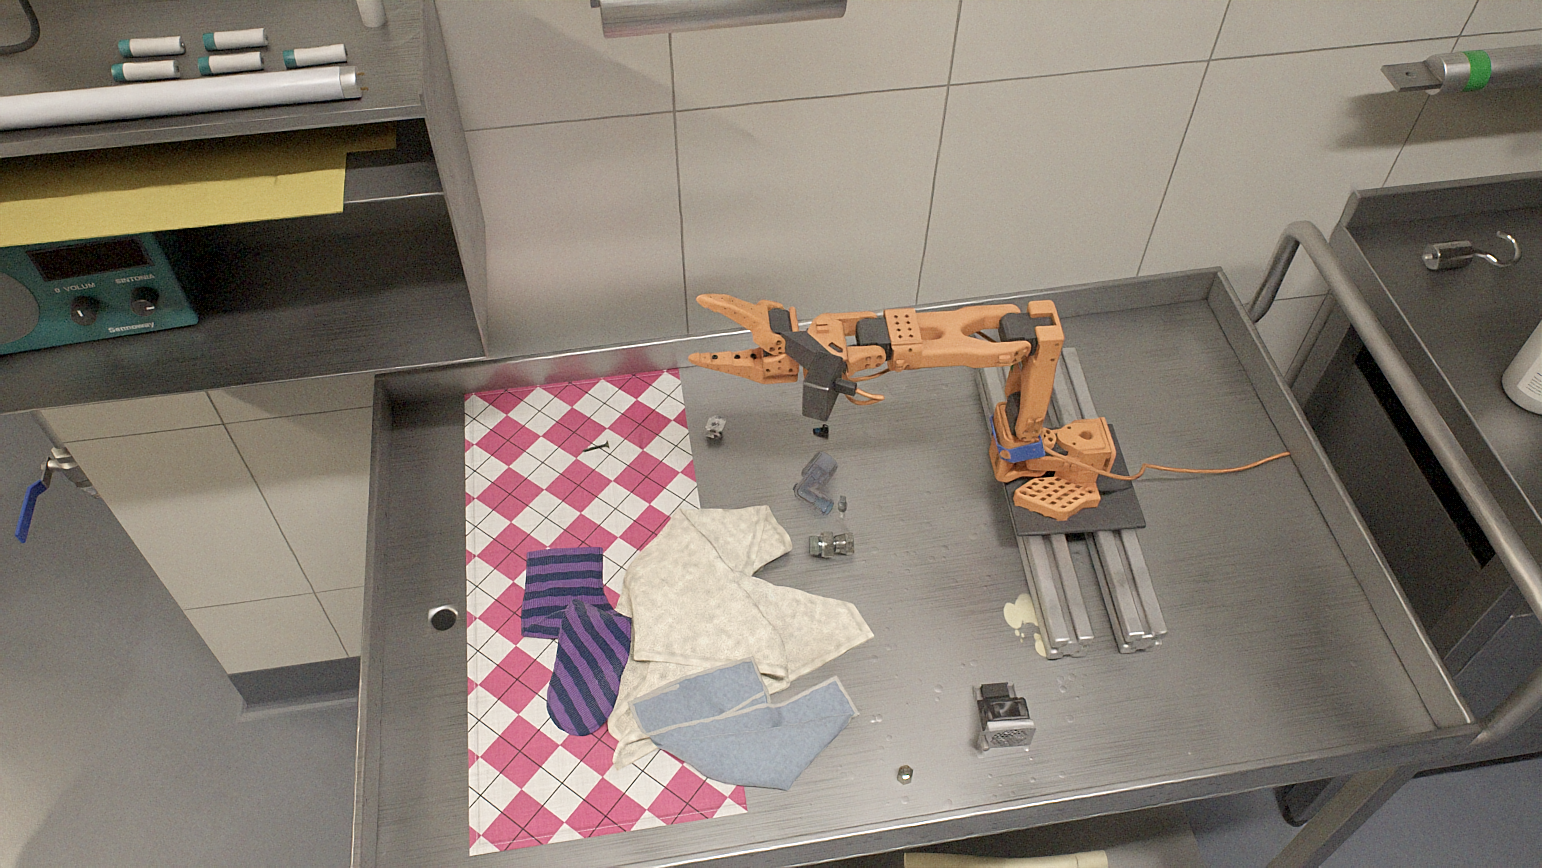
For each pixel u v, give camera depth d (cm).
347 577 180.7
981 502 135.6
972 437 141.2
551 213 133.8
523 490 137.0
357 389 150.3
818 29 121.2
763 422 143.0
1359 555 127.6
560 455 140.1
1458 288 147.3
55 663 210.2
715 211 137.4
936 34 123.9
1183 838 177.3
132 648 212.1
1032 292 148.6
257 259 129.2
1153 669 122.7
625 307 146.8
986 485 137.0
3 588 219.4
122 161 106.4
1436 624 150.0
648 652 120.3
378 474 133.2
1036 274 153.9
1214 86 135.0
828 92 127.3
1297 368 178.4
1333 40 132.6
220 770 198.5
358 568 179.4
